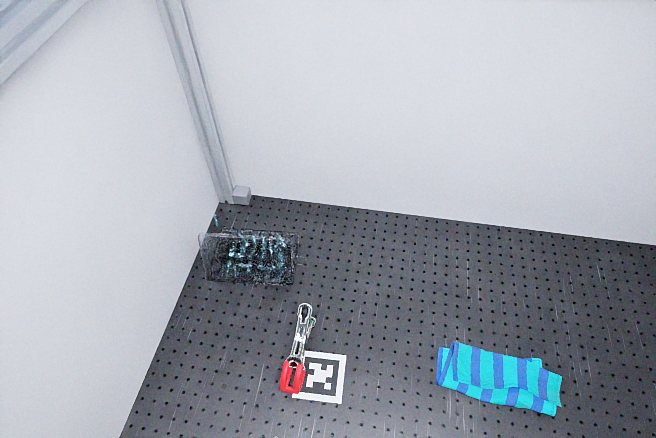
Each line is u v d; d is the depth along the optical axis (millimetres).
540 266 1068
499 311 999
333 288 1053
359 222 1160
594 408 870
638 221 1046
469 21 759
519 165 980
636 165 925
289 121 1000
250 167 1140
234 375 923
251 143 1074
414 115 927
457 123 924
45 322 622
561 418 860
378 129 972
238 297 1034
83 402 730
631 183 963
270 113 992
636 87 796
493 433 846
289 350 954
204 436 853
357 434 850
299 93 936
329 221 1164
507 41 773
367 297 1027
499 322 983
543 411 853
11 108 523
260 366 934
